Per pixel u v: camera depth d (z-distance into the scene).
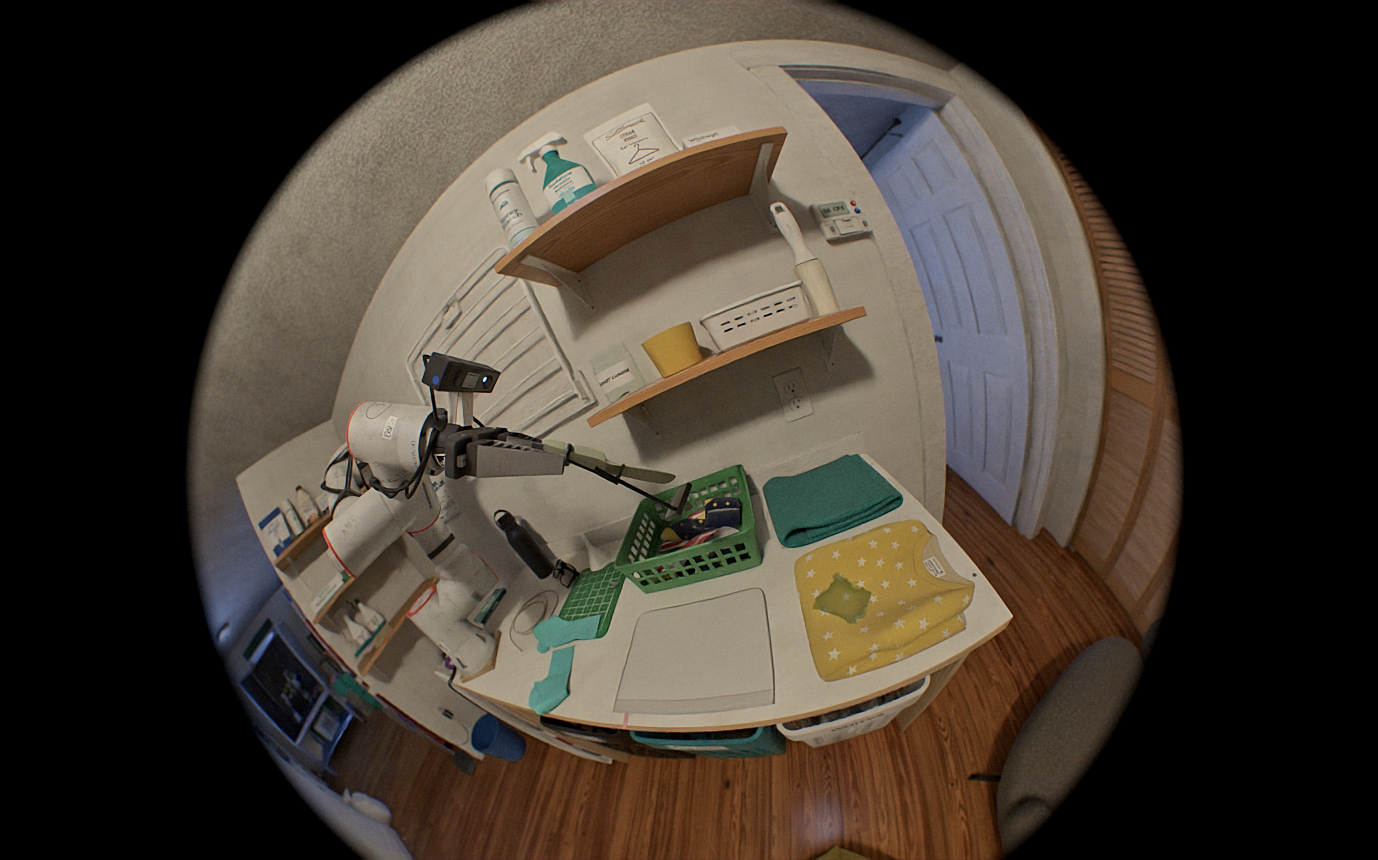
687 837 0.447
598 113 0.266
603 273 0.497
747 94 0.219
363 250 0.266
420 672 0.885
